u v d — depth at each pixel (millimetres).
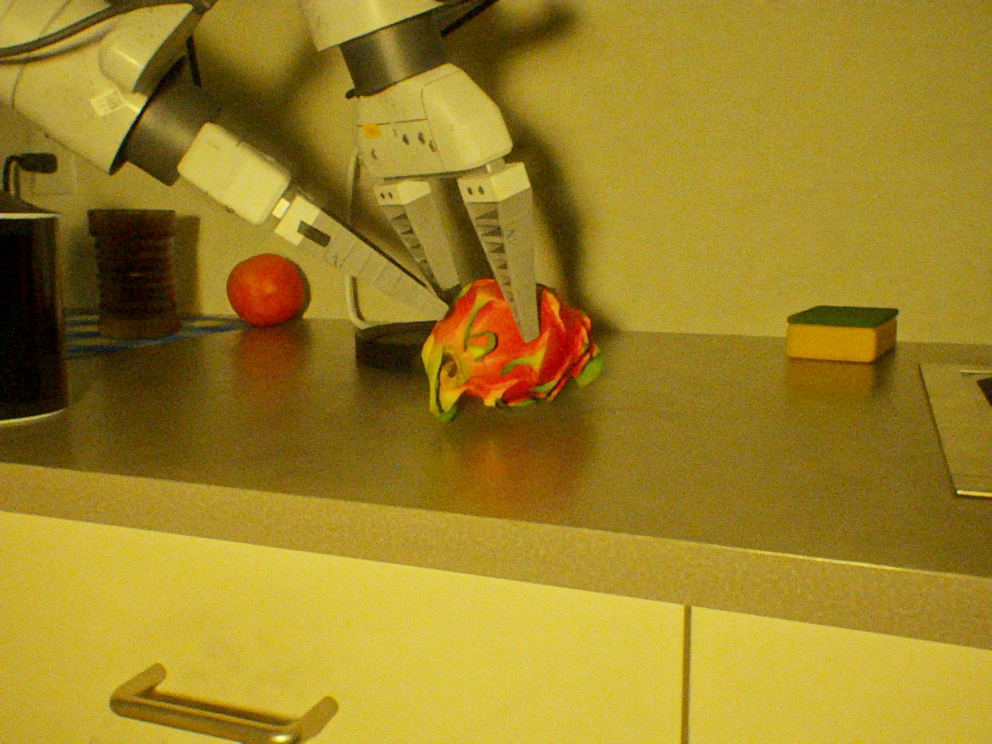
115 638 486
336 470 449
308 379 696
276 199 461
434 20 496
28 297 553
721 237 933
